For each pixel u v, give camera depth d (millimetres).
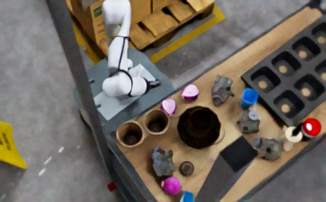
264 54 2061
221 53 2803
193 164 1833
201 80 1995
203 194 689
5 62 2727
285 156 1860
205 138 1740
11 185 2417
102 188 2427
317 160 2532
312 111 1949
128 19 1656
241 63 2037
